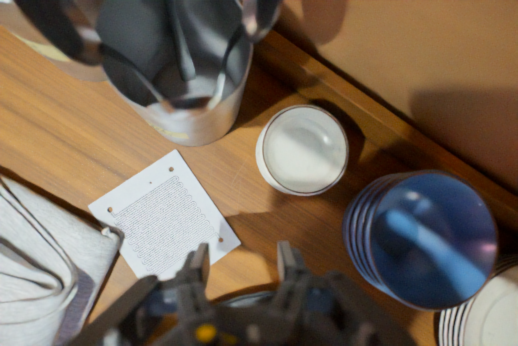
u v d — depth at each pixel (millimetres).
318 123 284
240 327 121
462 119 269
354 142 330
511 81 209
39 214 267
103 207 292
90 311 288
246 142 317
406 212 285
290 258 178
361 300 136
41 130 294
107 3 188
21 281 245
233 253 307
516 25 177
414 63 242
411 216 285
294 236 315
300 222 317
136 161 302
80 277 264
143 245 294
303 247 316
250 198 313
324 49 292
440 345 306
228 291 304
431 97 266
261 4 178
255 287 307
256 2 181
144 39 249
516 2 167
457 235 266
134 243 294
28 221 261
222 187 310
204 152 311
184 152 308
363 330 118
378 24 228
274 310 122
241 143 316
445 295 242
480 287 235
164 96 288
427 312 326
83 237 263
